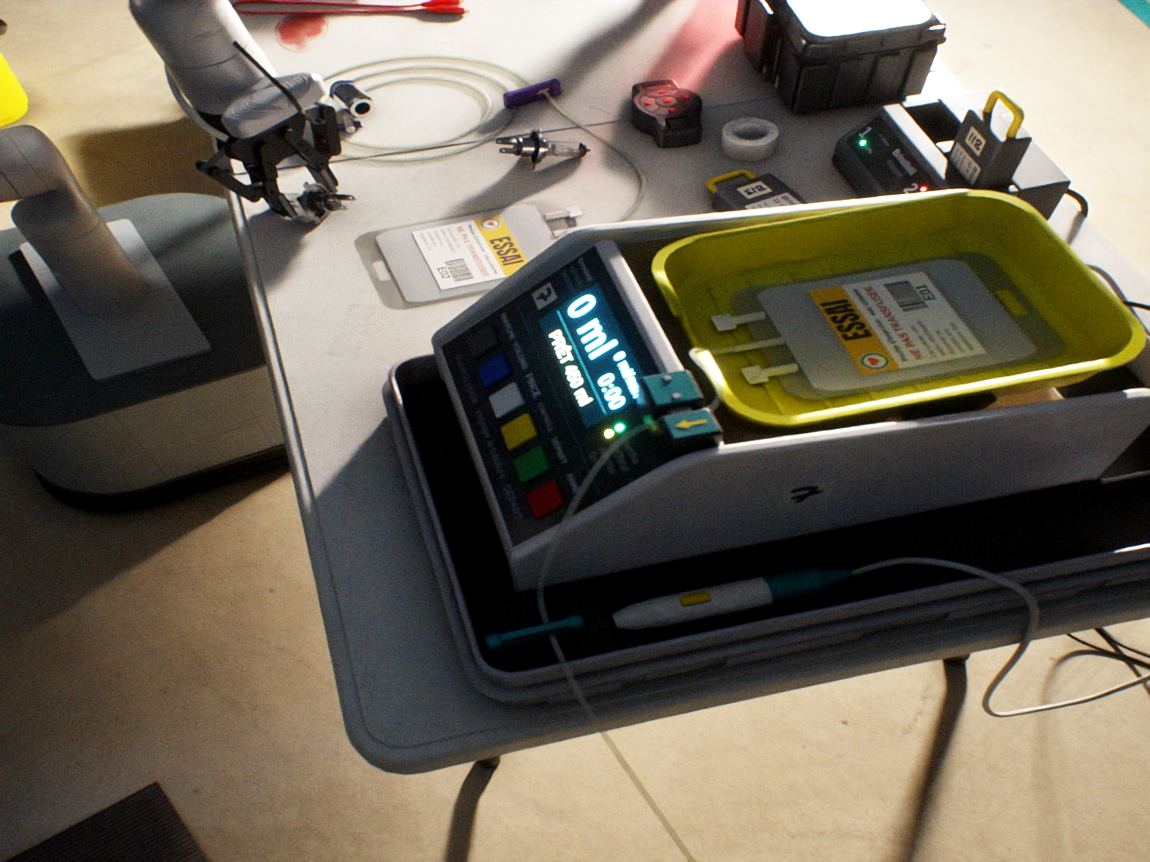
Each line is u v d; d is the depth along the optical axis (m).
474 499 0.847
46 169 1.332
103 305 1.552
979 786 1.438
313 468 0.899
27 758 1.472
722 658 0.762
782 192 1.068
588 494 0.713
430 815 1.417
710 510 0.723
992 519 0.806
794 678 0.787
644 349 0.724
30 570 1.647
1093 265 0.950
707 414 0.657
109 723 1.498
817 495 0.741
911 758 1.460
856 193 1.101
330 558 0.845
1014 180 1.010
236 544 1.671
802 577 0.775
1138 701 1.510
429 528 0.817
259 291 1.030
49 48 2.472
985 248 0.832
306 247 1.065
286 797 1.433
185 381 1.505
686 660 0.750
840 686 1.521
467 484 0.856
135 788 1.444
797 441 0.667
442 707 0.769
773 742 1.472
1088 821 1.413
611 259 0.772
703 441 0.654
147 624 1.589
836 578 0.781
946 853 1.388
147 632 1.581
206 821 1.417
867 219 0.809
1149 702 1.509
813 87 1.148
